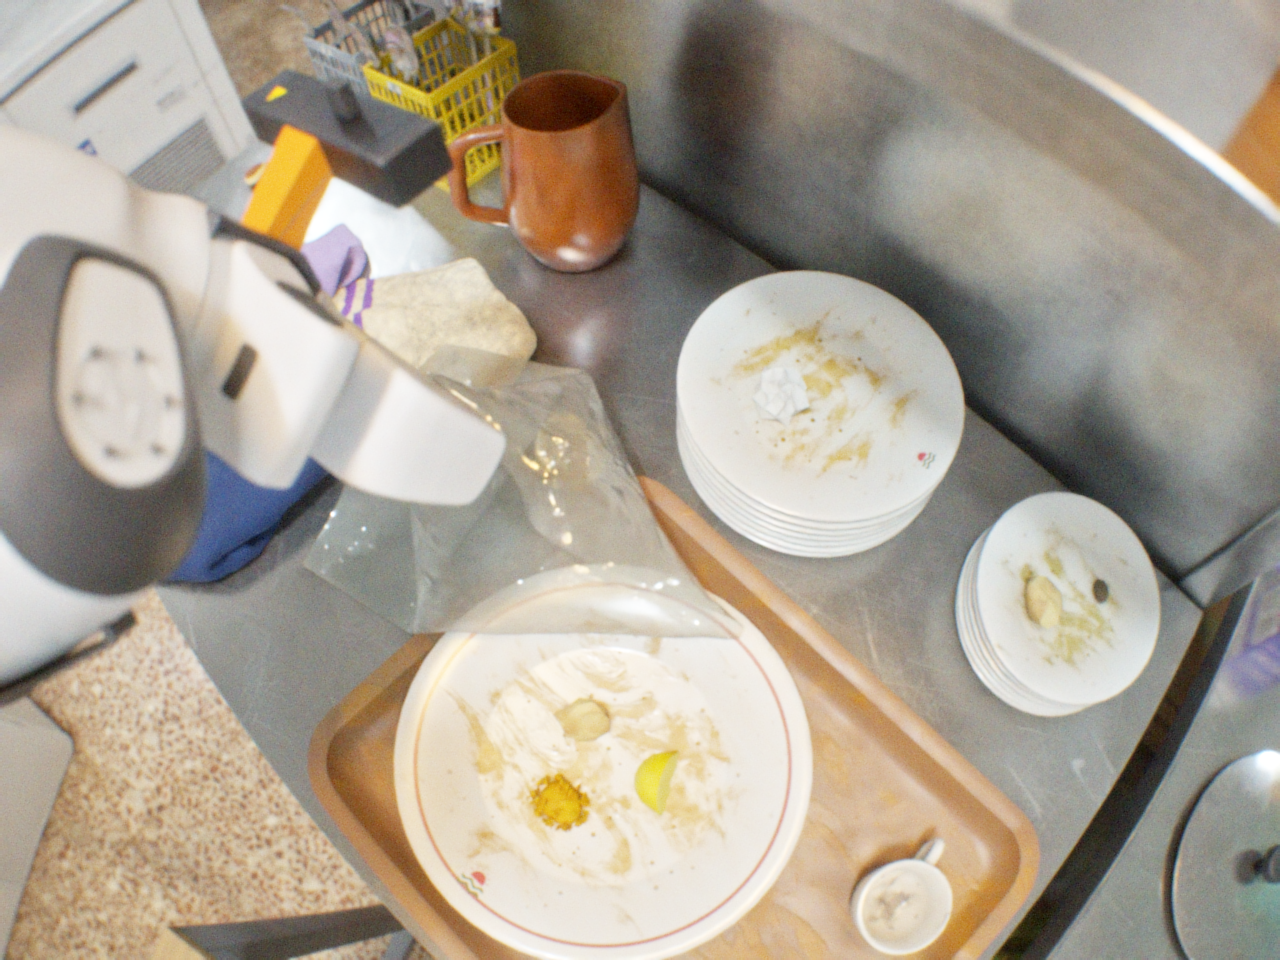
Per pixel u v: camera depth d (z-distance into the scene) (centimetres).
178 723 137.9
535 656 52.0
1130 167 14.8
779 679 49.4
